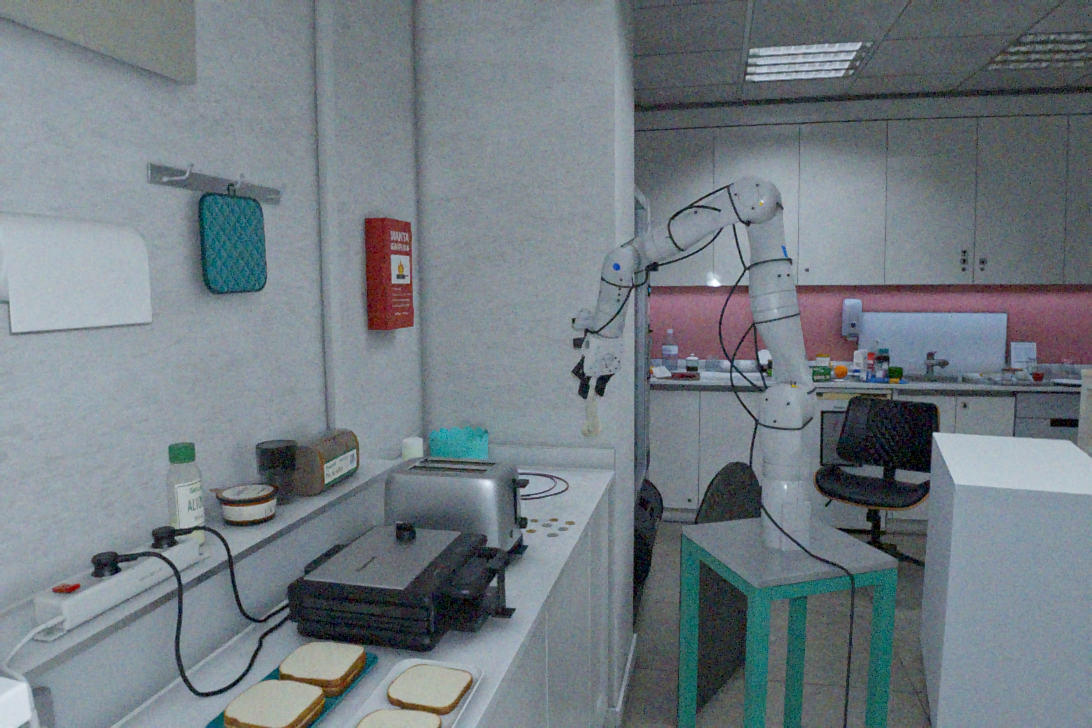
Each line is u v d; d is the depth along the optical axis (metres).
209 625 1.075
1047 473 2.025
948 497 2.079
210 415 1.326
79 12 0.975
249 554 1.165
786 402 1.381
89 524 1.055
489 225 2.213
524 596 1.299
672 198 4.423
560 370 2.207
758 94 4.087
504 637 1.144
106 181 1.078
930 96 4.327
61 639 0.840
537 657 1.321
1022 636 1.910
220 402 1.354
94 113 1.051
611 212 2.124
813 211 4.242
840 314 4.571
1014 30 2.966
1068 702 1.873
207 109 1.300
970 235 4.056
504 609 1.196
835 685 2.528
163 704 0.945
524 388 2.239
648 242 1.531
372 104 1.943
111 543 1.096
